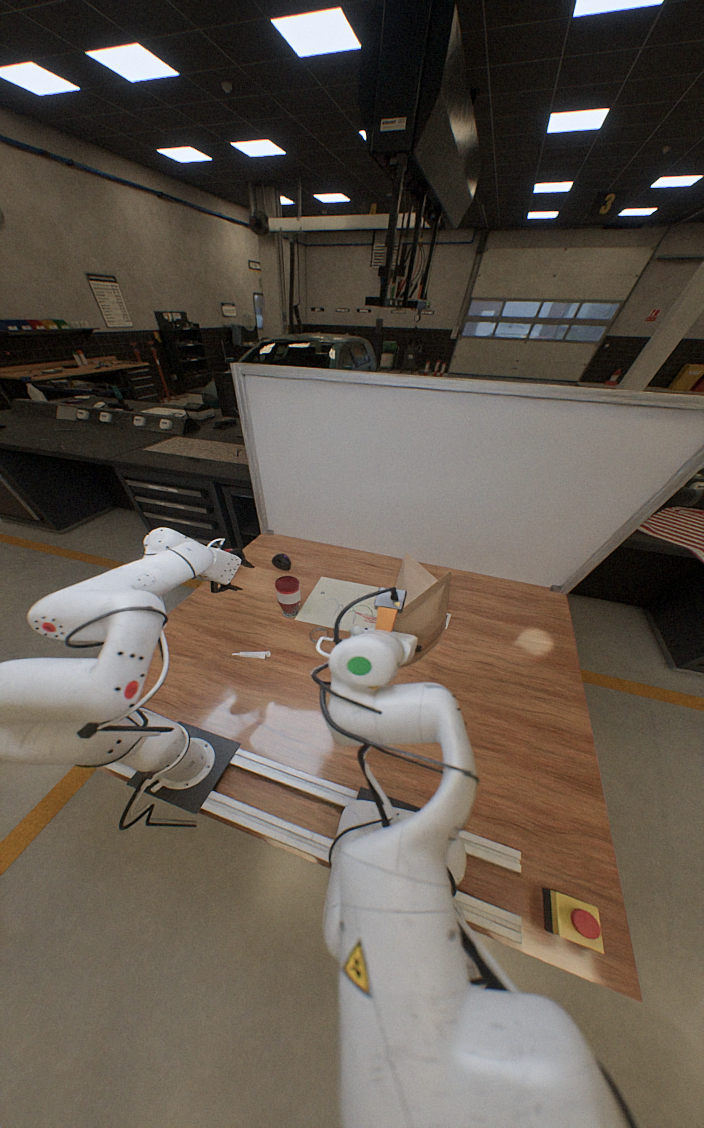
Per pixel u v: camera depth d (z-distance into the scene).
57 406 2.606
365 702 0.357
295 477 1.360
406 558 1.115
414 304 3.547
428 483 1.194
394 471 1.200
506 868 0.670
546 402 0.899
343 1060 0.198
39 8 2.600
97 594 0.412
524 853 0.700
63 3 2.551
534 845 0.711
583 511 1.097
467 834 0.694
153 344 6.658
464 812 0.279
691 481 1.702
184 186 6.162
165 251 6.251
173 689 0.980
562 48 2.839
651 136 4.157
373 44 2.011
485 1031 0.193
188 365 7.596
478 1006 0.206
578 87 3.313
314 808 0.754
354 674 0.360
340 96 3.559
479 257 9.157
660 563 2.055
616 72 3.097
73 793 1.378
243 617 1.215
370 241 9.551
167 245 6.247
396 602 0.507
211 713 0.925
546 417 0.926
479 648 1.127
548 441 0.970
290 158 5.052
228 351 8.611
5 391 4.820
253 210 6.278
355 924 0.234
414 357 10.828
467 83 2.455
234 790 0.779
